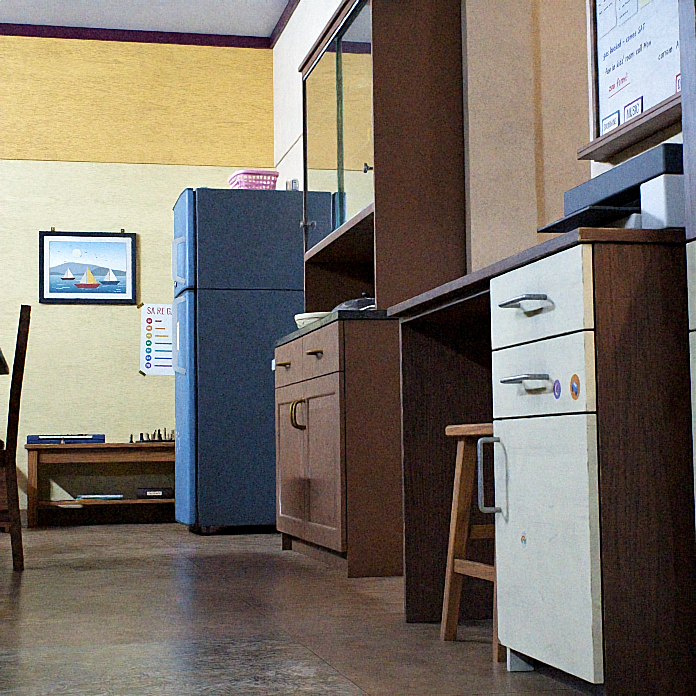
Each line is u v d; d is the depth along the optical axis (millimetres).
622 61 3230
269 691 2305
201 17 7814
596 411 2081
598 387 2076
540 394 2261
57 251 7851
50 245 7845
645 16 3107
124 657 2709
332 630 3064
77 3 7539
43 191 7874
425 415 3227
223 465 6536
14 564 4730
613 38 3282
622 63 3230
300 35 7333
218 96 8131
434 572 3204
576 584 2106
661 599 2073
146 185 8009
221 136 8117
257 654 2722
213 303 6584
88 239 7896
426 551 3203
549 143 4558
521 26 4513
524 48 4510
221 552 5437
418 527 3203
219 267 6603
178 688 2347
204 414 6534
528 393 2317
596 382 2081
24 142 7858
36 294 7821
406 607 3182
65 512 7759
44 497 7747
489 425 2666
